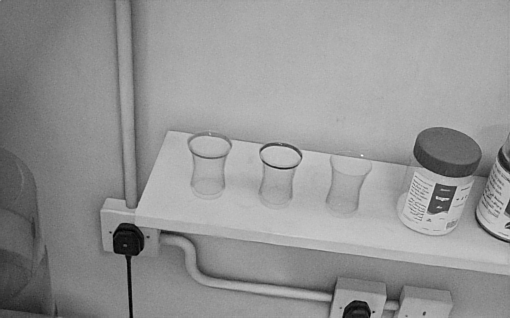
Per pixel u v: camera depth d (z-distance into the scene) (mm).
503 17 845
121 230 1025
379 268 1145
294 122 951
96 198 1045
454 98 924
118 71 898
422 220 859
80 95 922
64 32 860
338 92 919
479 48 874
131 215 1024
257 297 1194
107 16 846
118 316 1231
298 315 1226
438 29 857
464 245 875
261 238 833
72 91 918
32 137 969
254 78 905
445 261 858
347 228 859
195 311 1220
